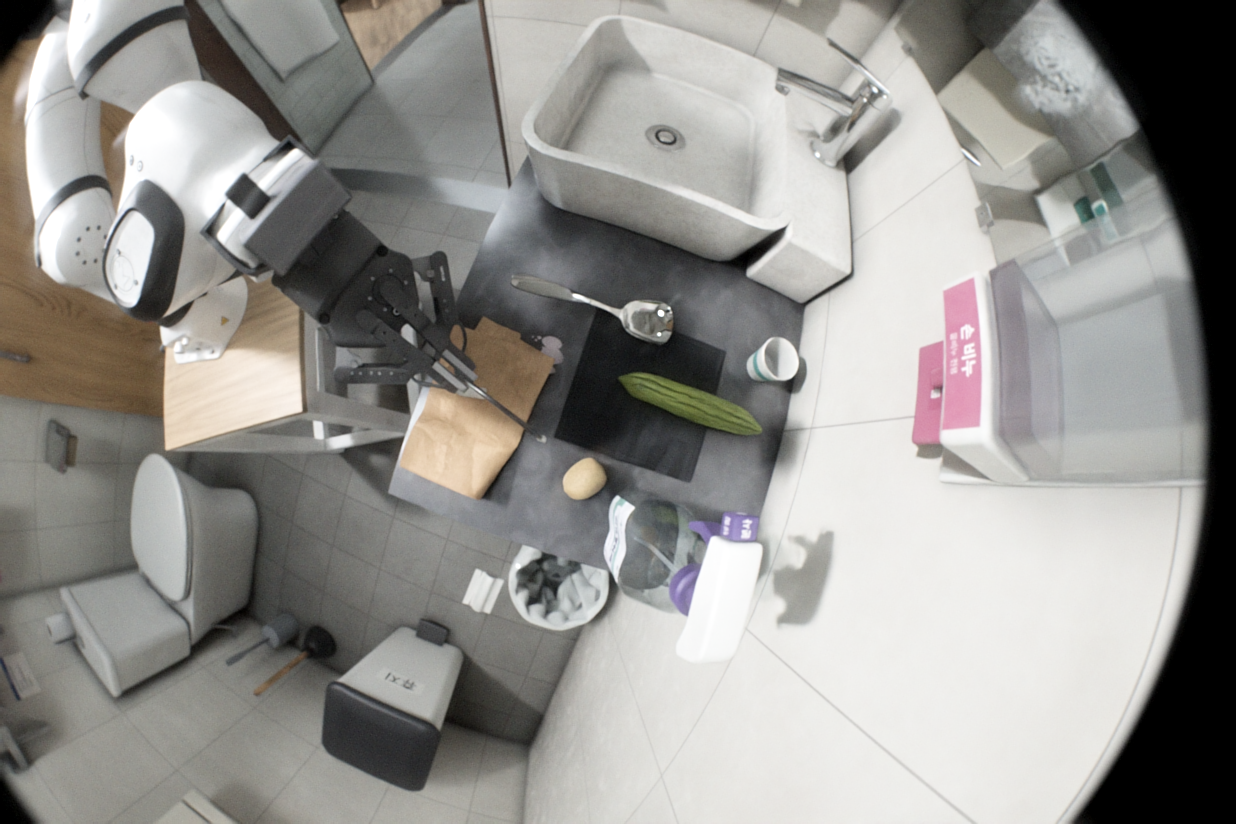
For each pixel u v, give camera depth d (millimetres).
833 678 204
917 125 195
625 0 359
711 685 366
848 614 225
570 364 445
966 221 157
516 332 445
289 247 107
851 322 337
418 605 1131
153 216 119
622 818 345
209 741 473
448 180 1257
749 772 222
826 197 342
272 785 476
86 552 586
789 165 345
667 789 311
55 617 276
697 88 469
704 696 366
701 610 180
